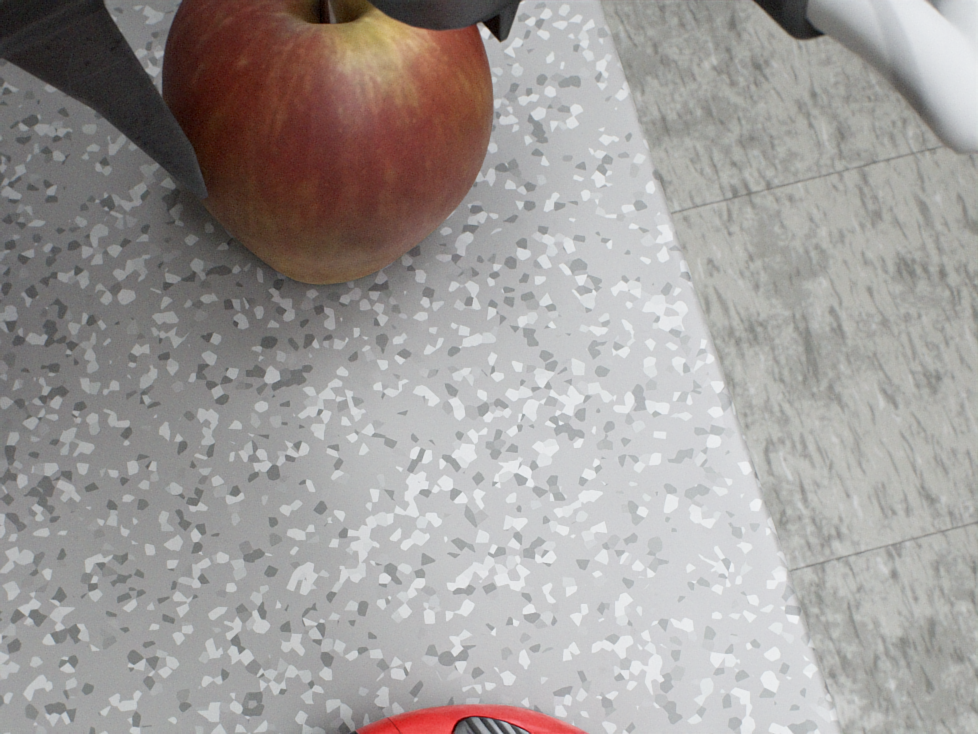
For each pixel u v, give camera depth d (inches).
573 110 13.77
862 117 53.95
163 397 13.10
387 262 12.75
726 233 52.84
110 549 12.74
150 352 13.22
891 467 50.35
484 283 13.32
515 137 13.71
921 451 50.47
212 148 11.55
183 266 13.44
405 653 12.43
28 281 13.44
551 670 12.36
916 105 5.24
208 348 13.22
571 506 12.74
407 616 12.52
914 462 50.37
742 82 54.46
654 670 12.34
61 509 12.85
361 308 13.29
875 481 50.23
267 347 13.21
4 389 13.16
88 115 13.88
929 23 5.20
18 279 13.45
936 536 49.66
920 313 51.83
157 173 13.70
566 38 13.98
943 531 49.70
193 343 13.24
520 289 13.30
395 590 12.58
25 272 13.47
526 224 13.47
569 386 13.04
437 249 13.42
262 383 13.12
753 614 12.45
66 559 12.73
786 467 50.44
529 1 14.10
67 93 10.05
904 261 52.38
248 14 11.32
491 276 13.34
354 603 12.56
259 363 13.17
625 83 13.84
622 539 12.65
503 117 13.77
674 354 13.09
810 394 51.13
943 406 50.89
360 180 11.45
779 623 12.42
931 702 48.17
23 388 13.16
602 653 12.39
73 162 13.76
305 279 12.80
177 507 12.83
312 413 13.03
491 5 6.71
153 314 13.32
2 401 13.13
